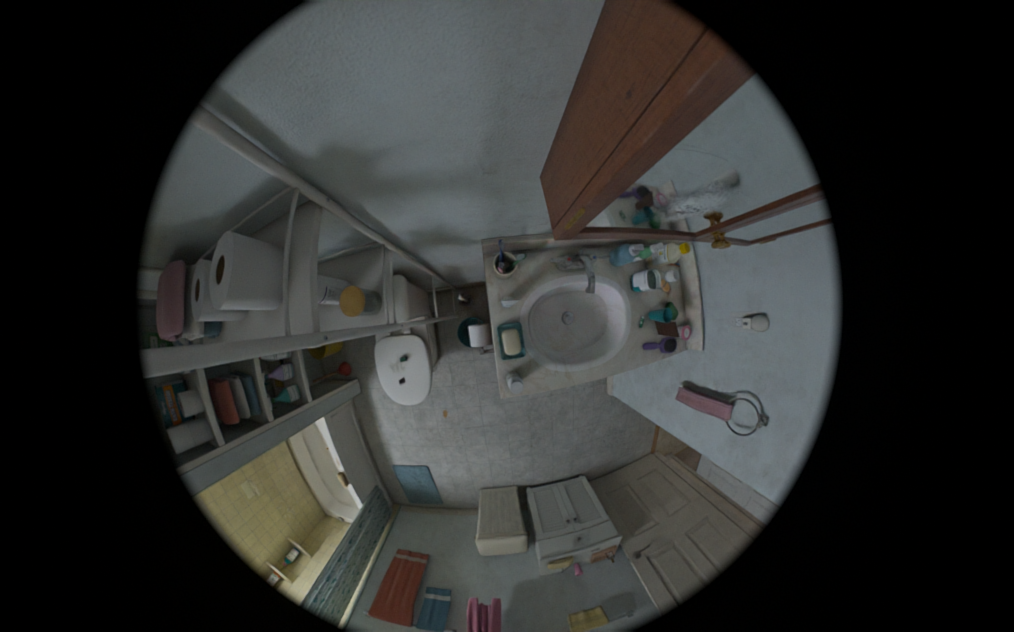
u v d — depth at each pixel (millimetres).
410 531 1115
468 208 386
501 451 1479
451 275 1067
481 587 589
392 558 773
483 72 108
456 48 81
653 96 54
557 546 744
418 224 420
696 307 600
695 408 537
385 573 579
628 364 666
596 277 675
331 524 937
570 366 667
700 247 558
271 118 73
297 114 88
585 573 572
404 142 183
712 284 524
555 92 130
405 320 749
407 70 93
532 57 92
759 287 305
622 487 1215
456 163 243
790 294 185
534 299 674
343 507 1153
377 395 1492
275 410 754
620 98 78
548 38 71
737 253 381
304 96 75
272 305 198
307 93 74
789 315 191
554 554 683
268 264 172
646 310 672
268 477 693
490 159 244
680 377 719
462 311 1511
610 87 80
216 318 147
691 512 582
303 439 1213
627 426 1482
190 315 126
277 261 189
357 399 1489
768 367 258
